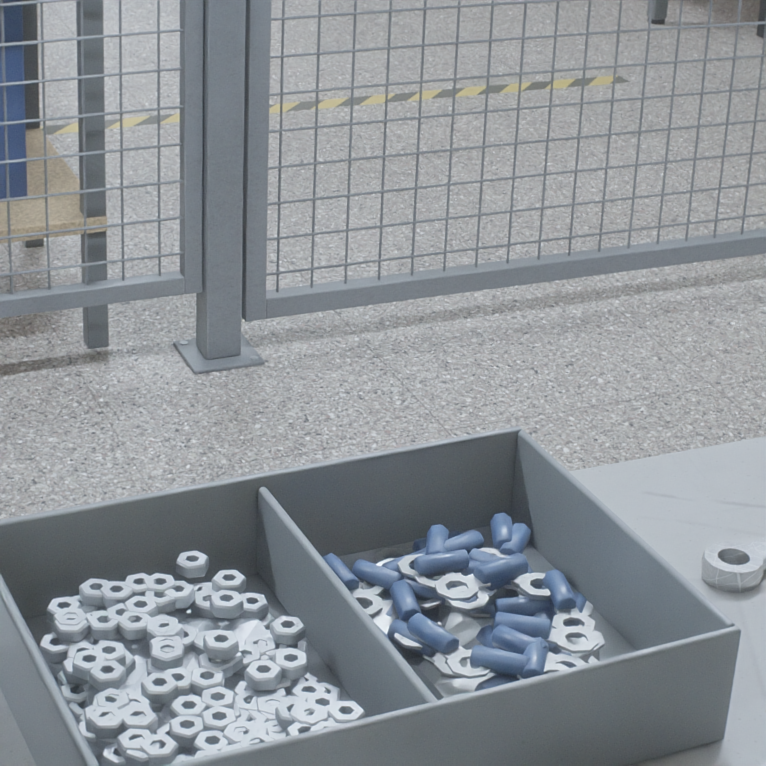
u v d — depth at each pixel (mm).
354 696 486
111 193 3111
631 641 518
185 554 521
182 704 459
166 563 530
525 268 2687
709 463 624
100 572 522
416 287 2628
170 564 531
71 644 488
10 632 466
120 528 519
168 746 443
